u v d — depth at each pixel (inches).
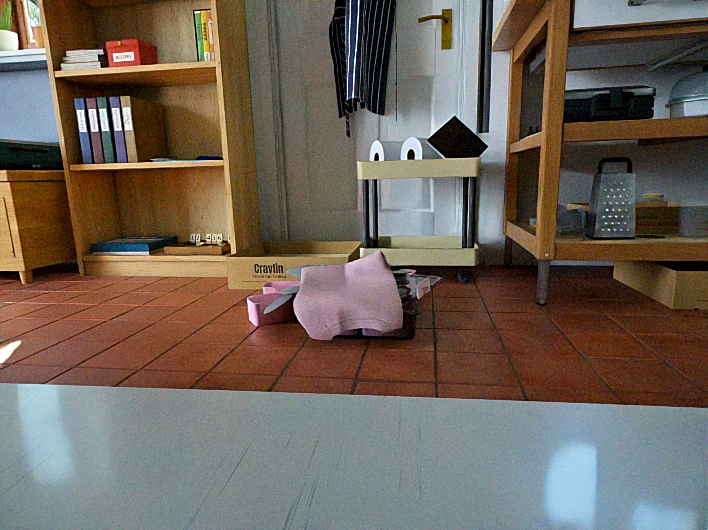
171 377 36.06
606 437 10.78
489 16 14.62
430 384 33.64
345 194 80.13
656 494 8.87
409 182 77.98
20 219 69.02
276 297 51.67
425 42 73.04
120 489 9.42
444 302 55.06
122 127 71.27
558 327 45.39
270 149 78.18
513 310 51.13
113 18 77.73
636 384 32.83
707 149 68.31
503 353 39.08
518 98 68.74
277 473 9.77
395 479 9.48
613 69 68.12
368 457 10.24
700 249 48.28
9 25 89.75
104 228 80.89
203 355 40.41
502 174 73.53
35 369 38.41
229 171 68.66
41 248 72.76
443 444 10.66
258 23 74.32
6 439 11.41
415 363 37.44
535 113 70.98
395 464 9.97
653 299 54.00
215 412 12.41
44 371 37.95
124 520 8.56
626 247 49.38
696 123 46.02
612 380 33.54
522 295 57.27
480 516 8.40
